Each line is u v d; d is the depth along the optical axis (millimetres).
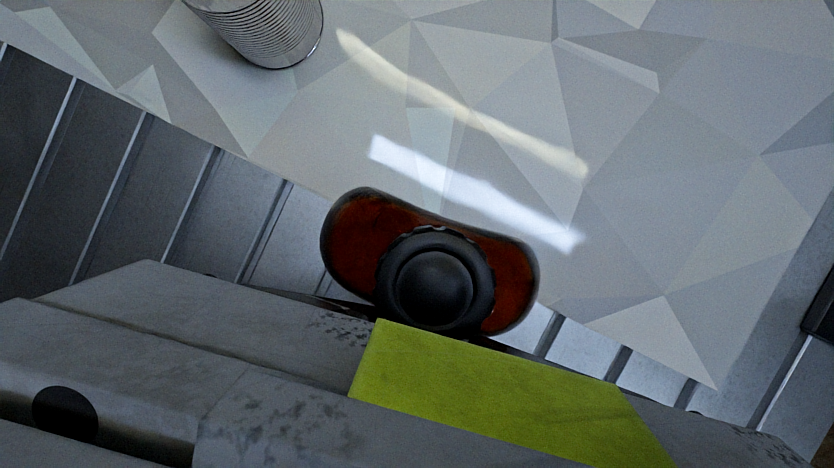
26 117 310
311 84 304
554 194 306
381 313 106
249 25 235
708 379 313
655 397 316
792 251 306
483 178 306
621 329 312
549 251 309
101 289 54
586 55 299
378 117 305
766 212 304
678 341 312
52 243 316
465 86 302
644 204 306
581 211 307
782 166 302
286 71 304
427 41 301
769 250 306
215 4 208
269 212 314
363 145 306
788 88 298
